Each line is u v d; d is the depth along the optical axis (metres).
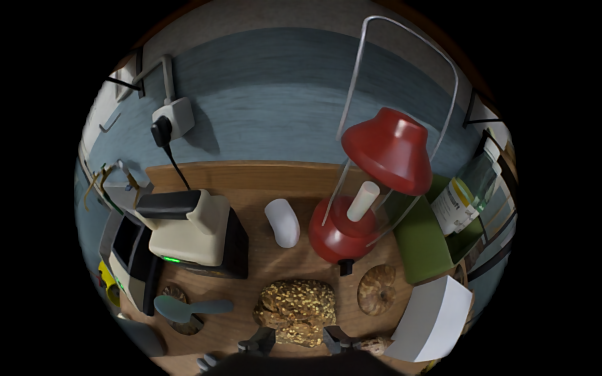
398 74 0.116
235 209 0.257
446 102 0.113
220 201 0.128
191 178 0.261
